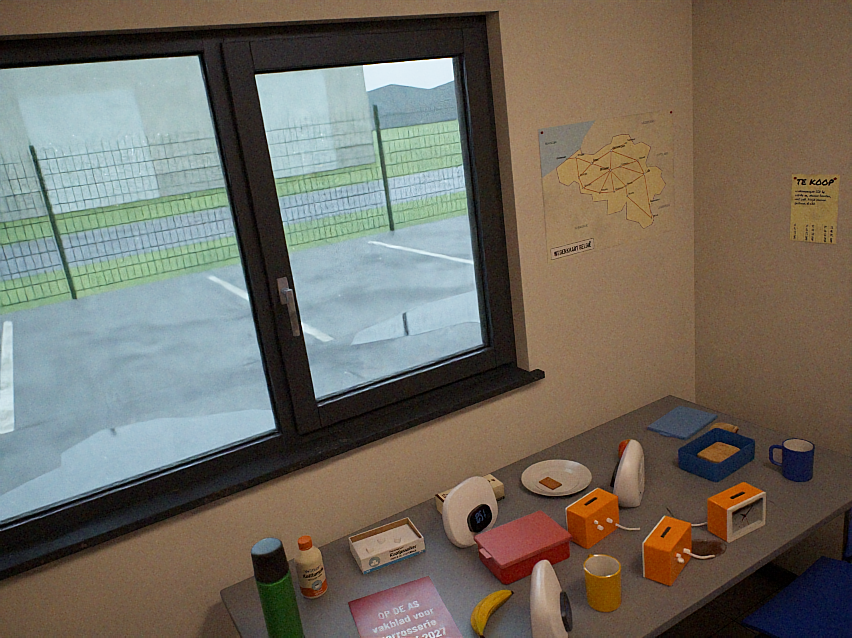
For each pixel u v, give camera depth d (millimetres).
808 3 1980
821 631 1766
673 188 2421
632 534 1785
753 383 2471
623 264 2370
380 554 1768
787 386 2356
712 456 2044
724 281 2466
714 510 1718
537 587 1406
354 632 1567
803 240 2172
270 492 1848
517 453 2286
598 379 2417
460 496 1798
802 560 2485
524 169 2074
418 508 2029
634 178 2314
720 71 2270
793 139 2119
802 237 2172
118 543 1666
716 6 2224
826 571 1983
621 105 2224
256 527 1847
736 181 2323
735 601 2527
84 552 1629
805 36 2011
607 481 2042
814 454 2043
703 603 1542
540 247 2165
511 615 1557
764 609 1884
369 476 2002
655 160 2348
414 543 1802
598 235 2280
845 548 2002
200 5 1529
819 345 2219
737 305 2445
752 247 2335
